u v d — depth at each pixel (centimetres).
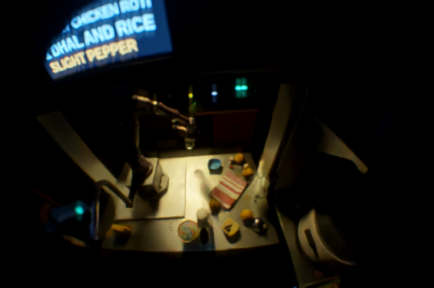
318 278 61.2
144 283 125.5
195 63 39.0
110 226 74.8
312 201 95.4
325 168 81.6
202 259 94.7
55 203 129.3
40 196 110.3
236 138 239.2
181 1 28.1
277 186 92.9
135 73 39.6
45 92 39.3
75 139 66.6
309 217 70.5
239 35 34.2
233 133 231.2
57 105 42.9
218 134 231.4
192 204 84.1
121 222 76.8
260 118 240.7
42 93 39.4
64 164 67.7
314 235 61.6
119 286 121.7
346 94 46.3
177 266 138.5
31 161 216.7
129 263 139.8
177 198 85.6
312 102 49.0
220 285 123.6
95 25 25.2
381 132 35.4
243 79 42.3
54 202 128.2
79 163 68.3
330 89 45.1
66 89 40.0
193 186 93.5
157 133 249.9
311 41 34.5
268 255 120.6
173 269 136.3
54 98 41.5
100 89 41.2
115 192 56.4
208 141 256.9
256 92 238.9
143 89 42.8
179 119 66.2
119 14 24.6
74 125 276.8
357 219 59.5
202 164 107.2
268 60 38.9
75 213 23.2
